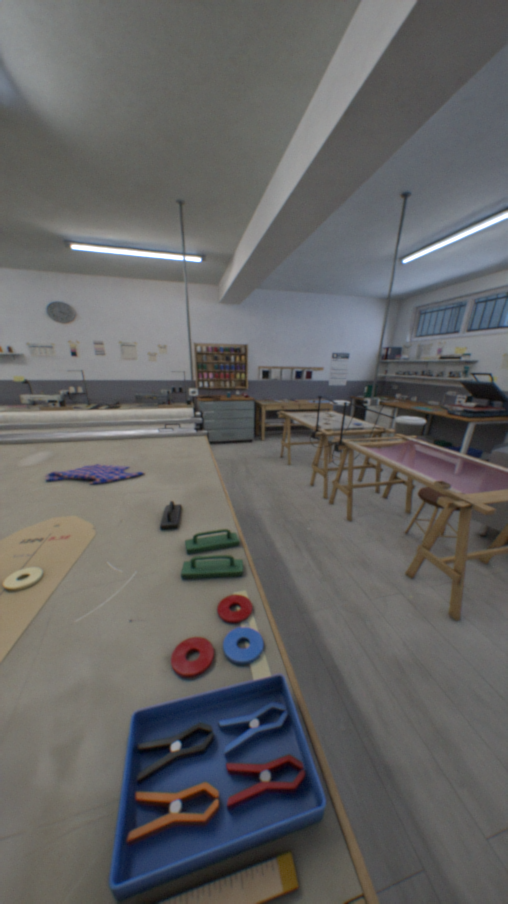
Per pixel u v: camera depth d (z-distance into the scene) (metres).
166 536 0.859
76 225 2.392
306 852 0.306
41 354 3.945
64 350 3.996
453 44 0.799
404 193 1.873
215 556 0.698
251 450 4.223
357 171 1.327
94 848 0.306
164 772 0.362
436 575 1.750
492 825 0.797
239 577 0.698
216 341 4.432
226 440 4.546
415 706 1.073
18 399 4.078
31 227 2.441
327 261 3.129
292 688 0.462
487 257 2.943
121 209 2.130
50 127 1.392
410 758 0.931
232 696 0.440
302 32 0.978
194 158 1.587
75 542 0.822
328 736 0.983
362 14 0.888
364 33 0.886
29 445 1.757
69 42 1.020
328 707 1.066
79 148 1.527
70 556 0.762
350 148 1.187
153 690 0.455
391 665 1.219
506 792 0.860
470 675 1.185
